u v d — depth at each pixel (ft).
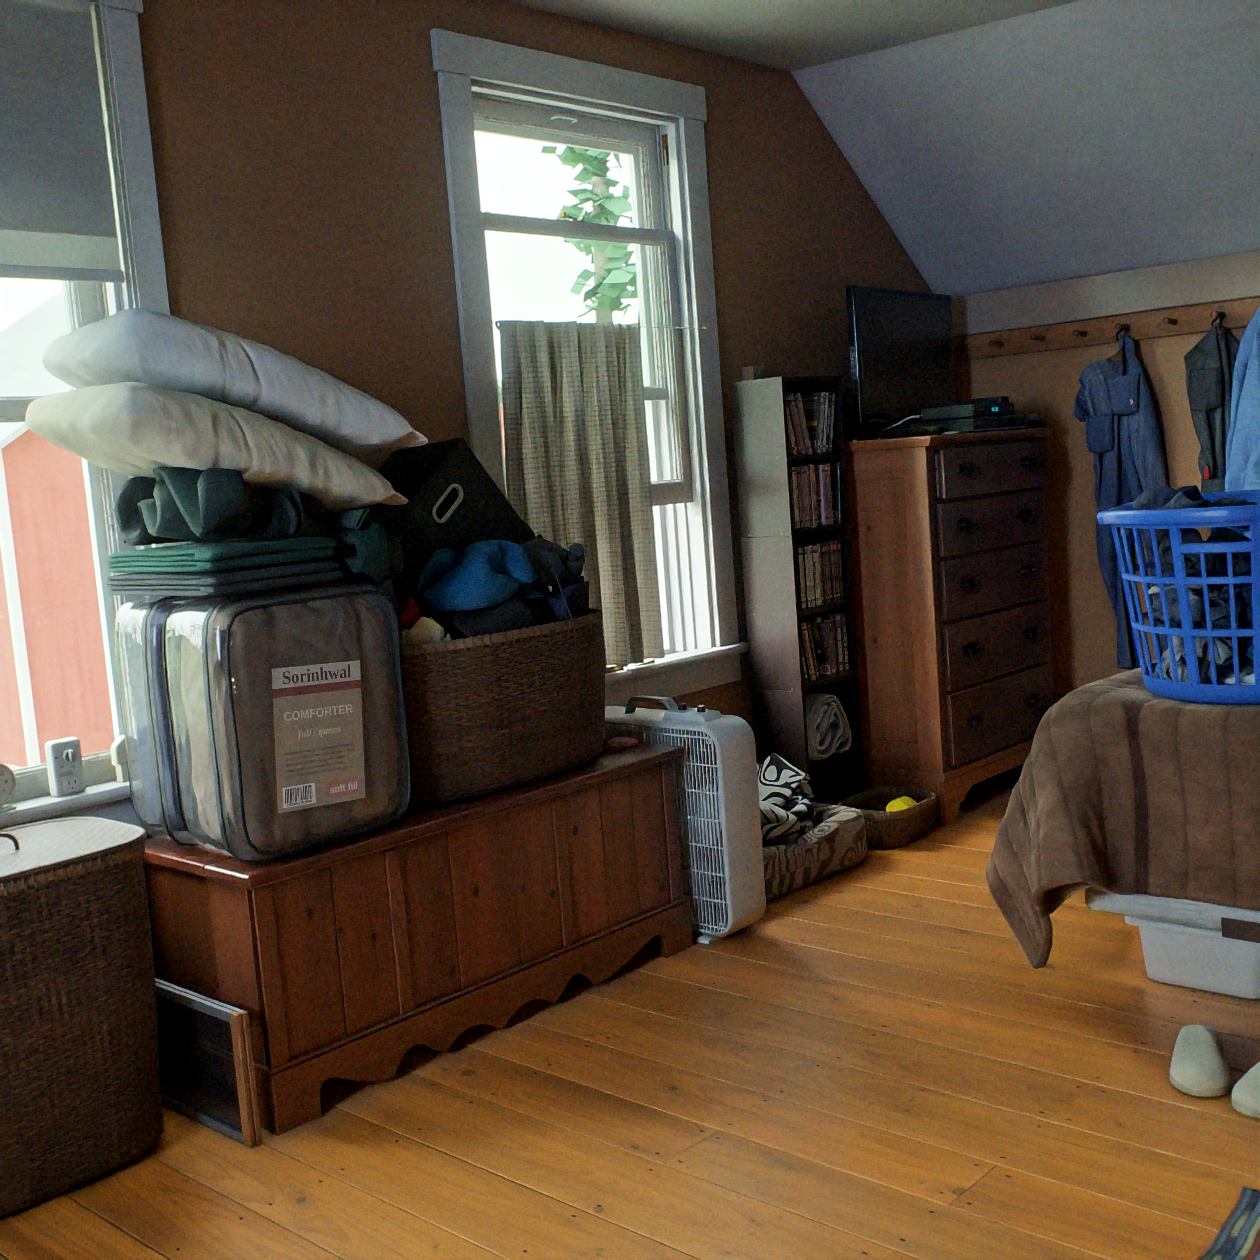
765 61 14.643
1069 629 16.786
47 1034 7.986
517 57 12.182
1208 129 13.940
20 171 9.043
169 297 9.949
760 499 14.159
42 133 9.146
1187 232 14.996
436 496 10.524
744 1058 9.336
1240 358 14.743
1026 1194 7.396
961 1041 9.336
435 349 11.688
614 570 13.054
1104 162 14.712
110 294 9.691
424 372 11.609
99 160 9.424
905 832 13.885
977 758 15.089
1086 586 16.572
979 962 10.724
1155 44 13.469
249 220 10.399
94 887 8.155
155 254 9.802
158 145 9.865
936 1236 7.065
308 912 8.918
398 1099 9.110
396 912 9.401
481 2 11.970
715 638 14.384
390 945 9.395
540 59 12.378
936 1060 9.081
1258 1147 7.687
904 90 14.845
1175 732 9.036
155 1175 8.335
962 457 14.514
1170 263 15.424
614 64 13.157
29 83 9.082
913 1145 8.001
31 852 8.257
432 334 11.662
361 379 11.155
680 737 11.555
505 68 12.085
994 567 15.162
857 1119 8.368
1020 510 15.547
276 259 10.572
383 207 11.275
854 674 14.817
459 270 11.780
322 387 8.981
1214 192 14.479
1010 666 15.464
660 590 14.610
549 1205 7.654
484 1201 7.748
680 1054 9.479
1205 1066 8.310
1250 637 8.969
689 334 14.022
